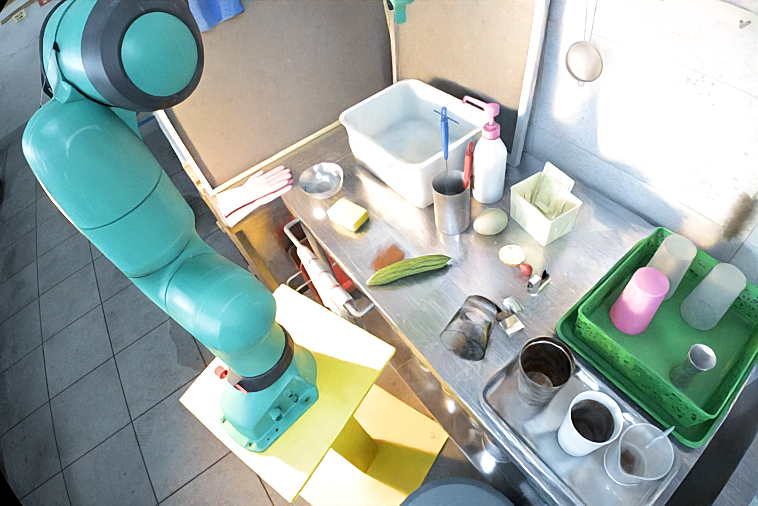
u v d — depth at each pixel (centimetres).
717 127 65.1
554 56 85.8
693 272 76.0
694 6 56.2
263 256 152.8
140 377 171.8
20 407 167.2
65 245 240.5
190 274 49.7
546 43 85.5
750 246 70.9
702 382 62.9
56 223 257.8
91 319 197.5
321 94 120.6
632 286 64.5
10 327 201.6
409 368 134.3
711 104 63.8
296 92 115.5
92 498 137.9
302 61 111.9
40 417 163.0
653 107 73.5
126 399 165.4
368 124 111.9
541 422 64.0
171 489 138.9
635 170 85.1
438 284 84.5
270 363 65.9
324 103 122.7
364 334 84.0
